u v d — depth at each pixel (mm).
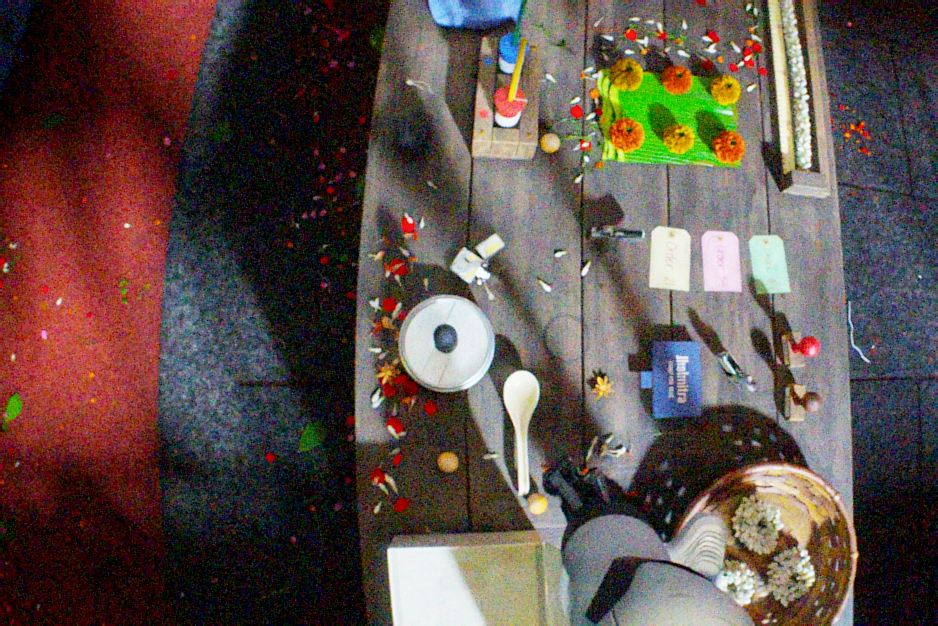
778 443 999
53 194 1139
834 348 1051
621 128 913
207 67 1325
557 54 932
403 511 793
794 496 998
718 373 972
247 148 1361
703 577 298
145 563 1170
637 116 963
